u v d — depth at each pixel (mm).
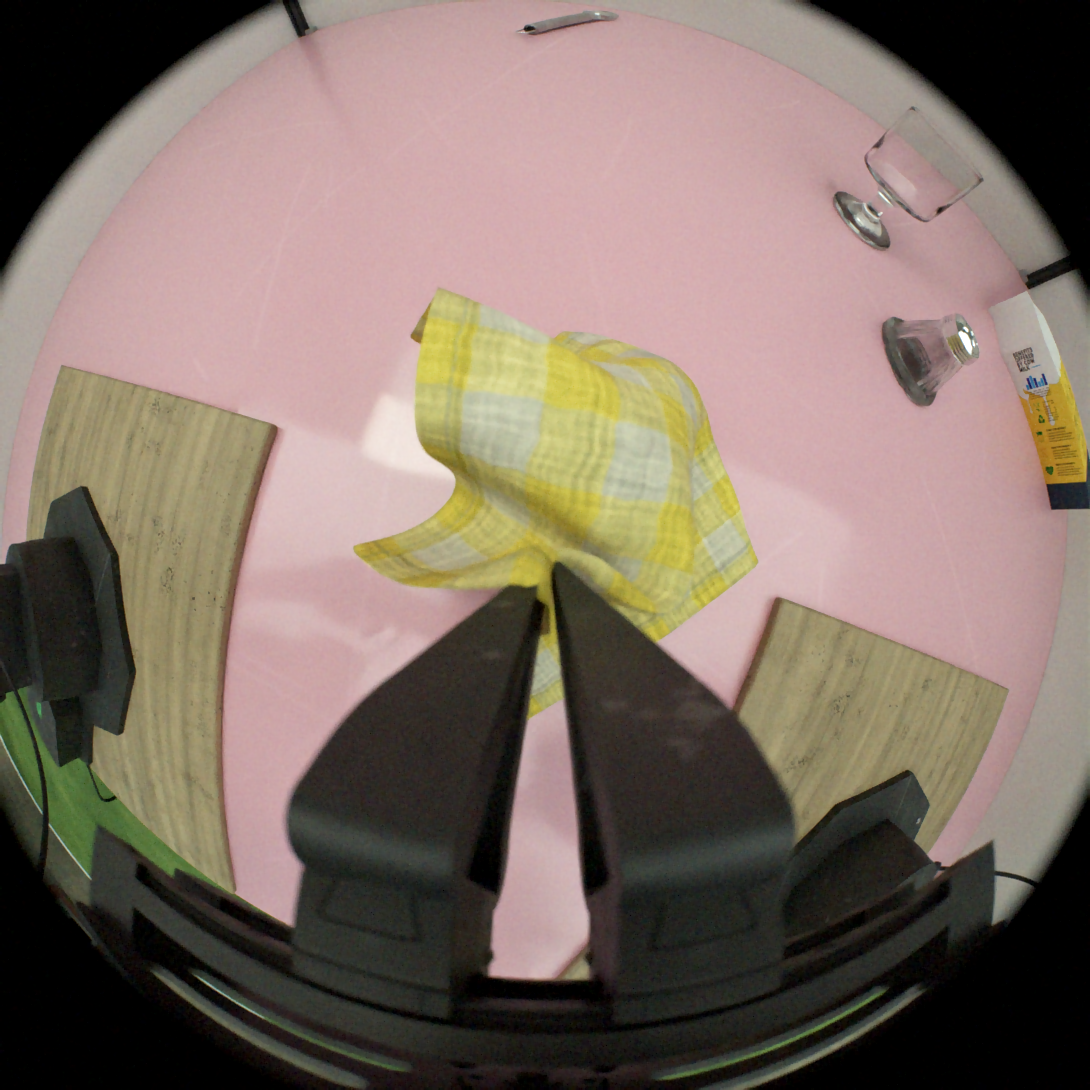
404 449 206
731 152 205
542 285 206
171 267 198
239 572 206
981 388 214
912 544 213
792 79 202
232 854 209
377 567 121
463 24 193
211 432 194
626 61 200
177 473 194
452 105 200
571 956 216
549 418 99
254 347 203
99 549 184
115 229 190
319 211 201
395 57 195
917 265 210
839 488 211
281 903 211
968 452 214
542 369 99
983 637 218
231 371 203
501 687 57
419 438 110
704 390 209
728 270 207
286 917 211
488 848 64
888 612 214
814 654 203
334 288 203
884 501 212
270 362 203
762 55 200
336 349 204
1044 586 222
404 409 206
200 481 194
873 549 213
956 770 211
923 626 215
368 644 208
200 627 196
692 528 122
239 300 202
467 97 200
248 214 199
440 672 60
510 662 63
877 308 210
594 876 62
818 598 212
